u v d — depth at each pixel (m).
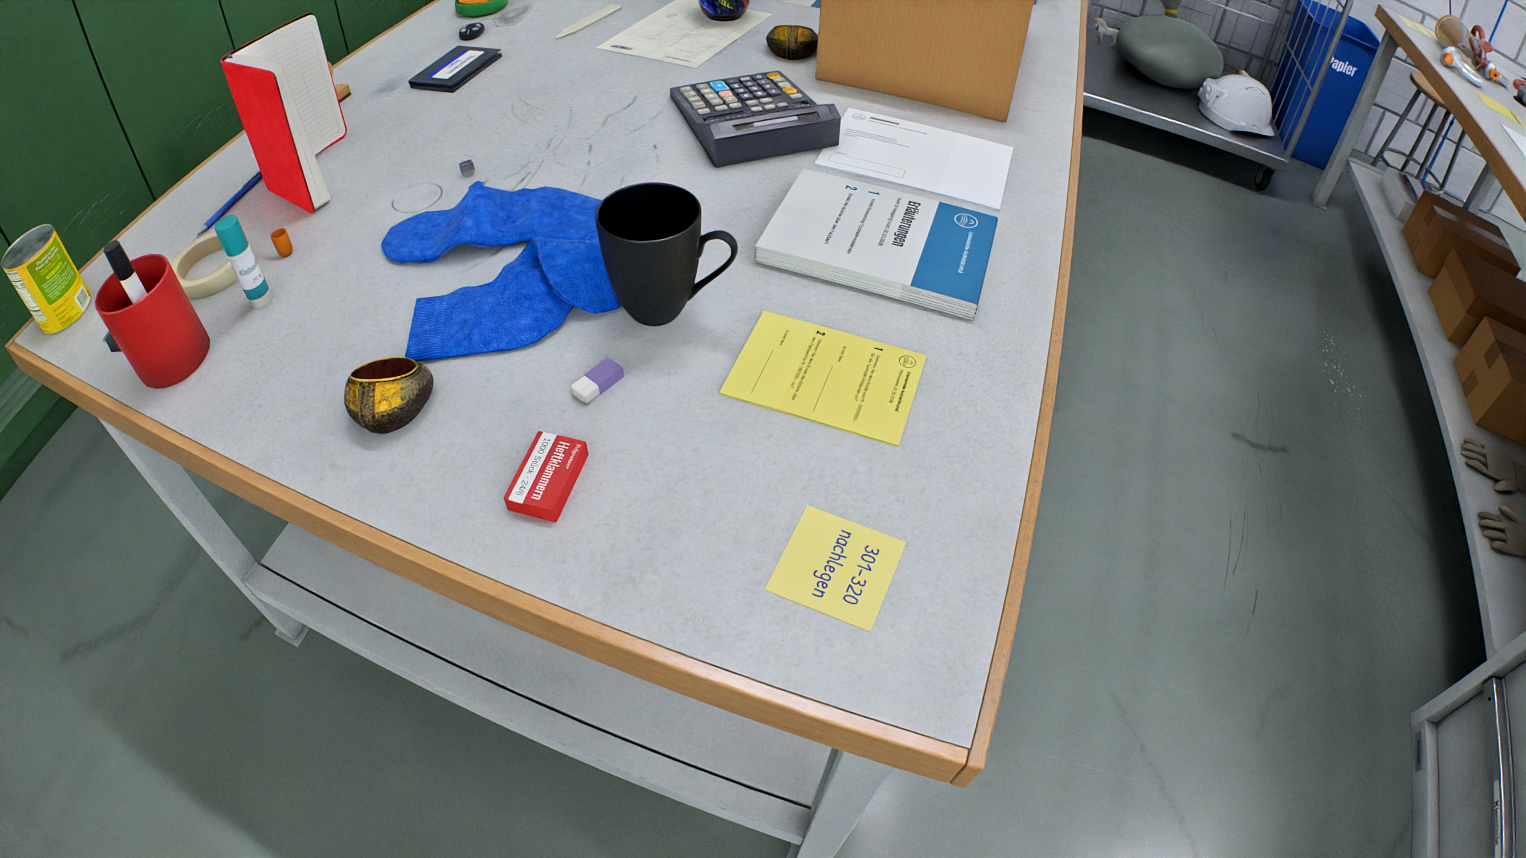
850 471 0.601
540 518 0.567
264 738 1.150
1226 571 1.396
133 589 1.304
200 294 0.721
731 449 0.612
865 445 0.617
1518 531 1.177
